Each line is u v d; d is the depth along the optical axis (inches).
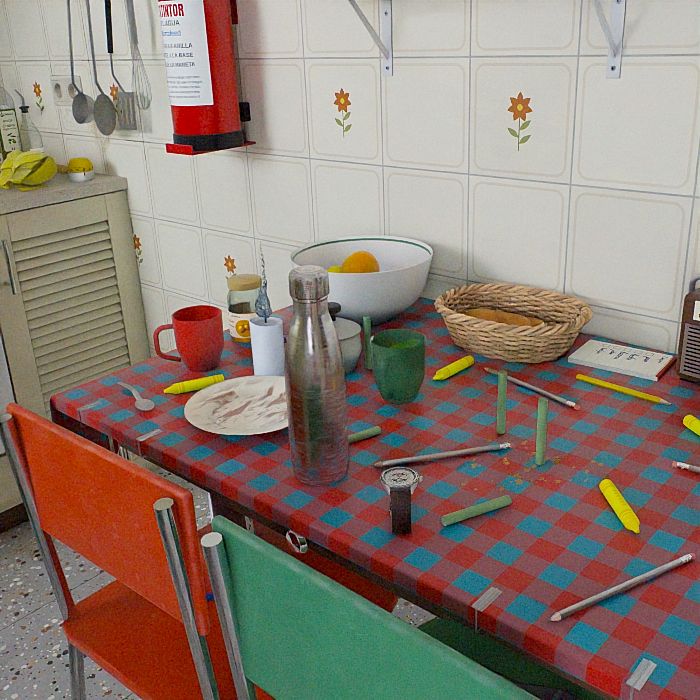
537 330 48.22
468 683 23.86
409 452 40.42
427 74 56.91
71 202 81.95
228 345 55.12
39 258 81.07
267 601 30.50
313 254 60.89
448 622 45.97
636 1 46.08
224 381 47.65
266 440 42.23
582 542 32.96
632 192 49.67
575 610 28.92
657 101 47.01
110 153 86.50
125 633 46.25
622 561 31.71
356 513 35.60
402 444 41.21
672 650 27.21
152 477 34.75
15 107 97.03
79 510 40.32
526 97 52.42
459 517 34.42
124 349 91.01
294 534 37.39
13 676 67.60
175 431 43.62
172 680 42.75
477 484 37.39
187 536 34.08
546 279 55.59
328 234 68.33
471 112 55.49
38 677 67.37
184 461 40.56
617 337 53.36
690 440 40.35
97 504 38.76
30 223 79.17
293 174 68.92
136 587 38.81
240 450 41.35
